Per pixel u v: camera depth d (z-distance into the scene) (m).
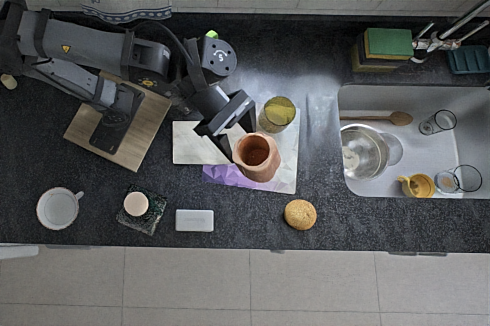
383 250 0.841
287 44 0.969
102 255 1.715
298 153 0.898
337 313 1.644
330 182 0.881
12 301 1.670
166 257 1.710
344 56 0.959
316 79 0.945
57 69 0.654
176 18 0.902
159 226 0.860
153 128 0.907
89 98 0.712
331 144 0.903
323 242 0.847
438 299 1.653
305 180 0.882
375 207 0.865
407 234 0.849
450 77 0.942
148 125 0.909
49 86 0.948
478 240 0.844
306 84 0.942
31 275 1.697
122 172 0.892
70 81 0.677
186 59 0.532
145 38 0.978
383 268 1.688
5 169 0.896
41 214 0.823
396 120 1.108
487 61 0.940
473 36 0.949
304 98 0.932
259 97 0.934
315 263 1.697
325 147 0.901
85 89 0.704
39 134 0.917
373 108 1.110
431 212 0.861
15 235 0.858
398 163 1.084
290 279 1.681
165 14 0.792
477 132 1.023
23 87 0.948
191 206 0.870
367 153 1.067
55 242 0.854
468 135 1.052
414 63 0.953
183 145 0.883
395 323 1.631
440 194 1.060
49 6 0.892
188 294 1.670
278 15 0.900
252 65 0.956
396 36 0.860
